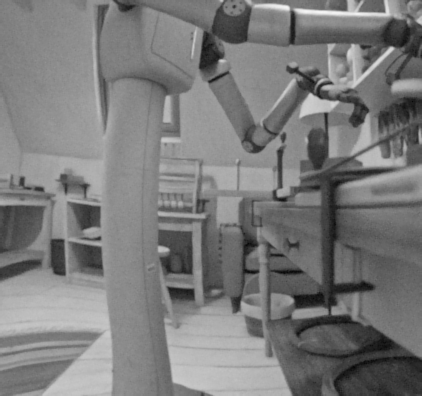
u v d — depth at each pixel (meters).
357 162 0.918
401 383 0.632
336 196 0.254
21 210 2.114
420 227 0.133
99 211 2.335
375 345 0.878
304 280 1.902
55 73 2.024
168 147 2.563
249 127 1.058
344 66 1.532
